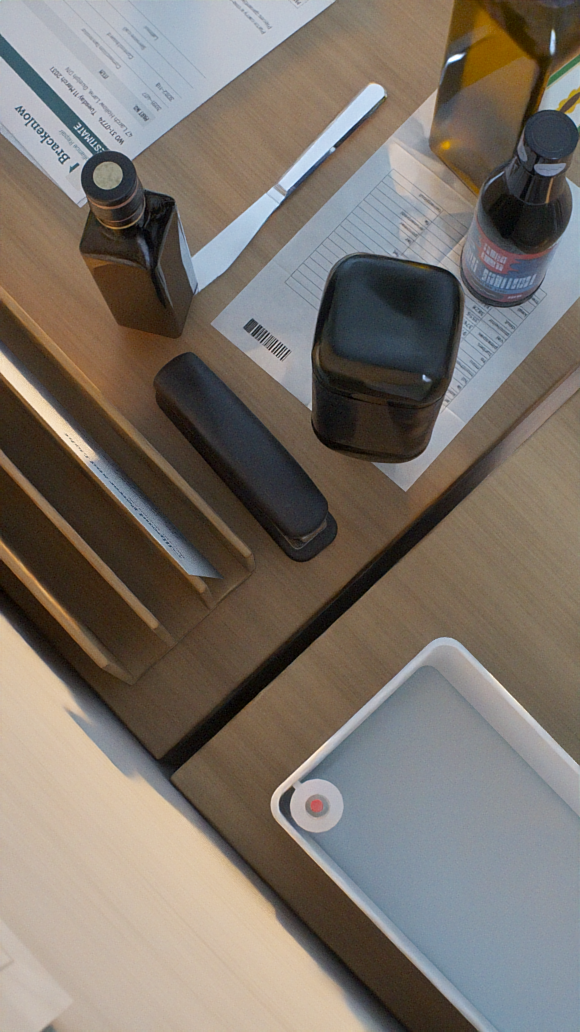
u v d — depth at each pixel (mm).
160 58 963
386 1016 777
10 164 950
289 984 530
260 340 925
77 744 582
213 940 456
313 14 970
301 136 953
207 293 931
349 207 942
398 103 957
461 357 922
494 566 856
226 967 432
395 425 750
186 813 762
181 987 343
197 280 932
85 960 279
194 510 870
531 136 735
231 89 960
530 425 1019
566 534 859
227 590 886
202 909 496
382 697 722
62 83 960
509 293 899
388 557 978
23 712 514
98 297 931
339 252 936
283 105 957
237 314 928
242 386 919
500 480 866
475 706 827
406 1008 806
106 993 271
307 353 923
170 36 966
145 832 538
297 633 908
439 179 946
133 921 362
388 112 956
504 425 913
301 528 843
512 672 843
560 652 845
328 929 815
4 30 969
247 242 935
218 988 387
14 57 964
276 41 966
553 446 870
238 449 853
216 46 965
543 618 849
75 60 963
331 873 705
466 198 943
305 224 940
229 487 900
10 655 635
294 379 920
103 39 966
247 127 954
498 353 922
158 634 809
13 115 956
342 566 896
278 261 935
